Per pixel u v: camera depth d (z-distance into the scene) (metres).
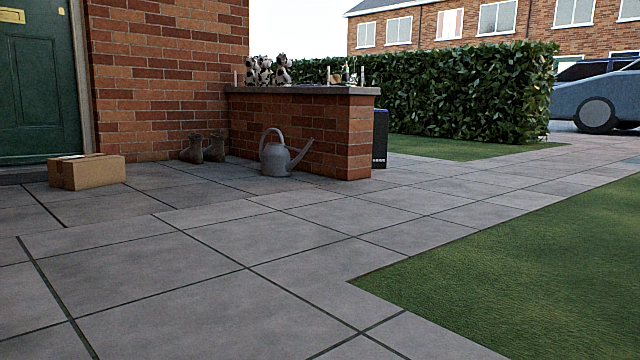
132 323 0.965
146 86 3.098
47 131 2.946
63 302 1.058
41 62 2.870
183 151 3.222
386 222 1.771
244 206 1.979
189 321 0.976
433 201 2.147
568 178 2.854
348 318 1.001
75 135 3.060
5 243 1.455
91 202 1.998
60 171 2.241
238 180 2.570
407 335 0.936
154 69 3.117
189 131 3.365
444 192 2.357
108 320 0.977
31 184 2.352
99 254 1.368
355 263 1.330
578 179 2.825
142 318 0.987
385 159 3.084
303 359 0.844
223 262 1.318
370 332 0.945
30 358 0.839
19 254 1.360
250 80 3.425
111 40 2.904
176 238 1.528
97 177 2.311
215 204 2.005
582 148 4.633
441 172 2.989
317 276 1.229
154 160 3.218
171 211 1.873
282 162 2.685
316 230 1.647
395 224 1.746
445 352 0.878
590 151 4.375
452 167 3.214
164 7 3.098
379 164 3.082
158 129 3.202
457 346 0.901
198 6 3.261
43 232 1.570
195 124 3.389
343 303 1.073
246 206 1.979
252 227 1.669
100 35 2.856
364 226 1.710
